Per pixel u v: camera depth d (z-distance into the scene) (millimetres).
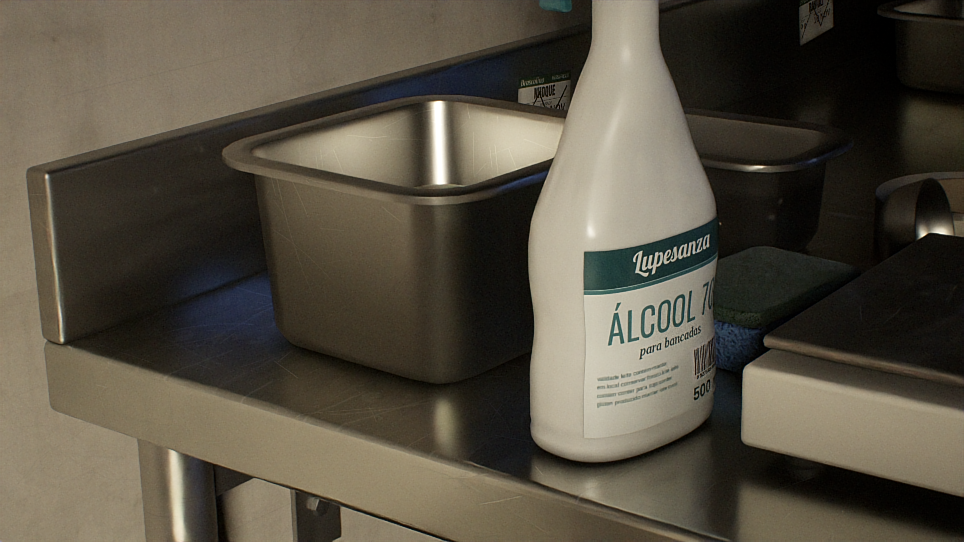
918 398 682
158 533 921
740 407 792
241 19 984
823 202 1113
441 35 1128
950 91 1401
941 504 693
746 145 1050
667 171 721
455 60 1111
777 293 844
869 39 1568
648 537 687
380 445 766
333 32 1046
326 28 1041
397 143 944
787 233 983
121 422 873
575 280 709
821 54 1499
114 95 920
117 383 867
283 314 866
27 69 873
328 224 825
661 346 733
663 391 738
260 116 974
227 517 1044
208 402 828
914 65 1411
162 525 918
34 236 878
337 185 793
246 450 820
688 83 1332
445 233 789
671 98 719
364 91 1038
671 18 1296
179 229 938
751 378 719
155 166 916
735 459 738
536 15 1206
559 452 736
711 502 699
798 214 988
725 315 827
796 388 708
